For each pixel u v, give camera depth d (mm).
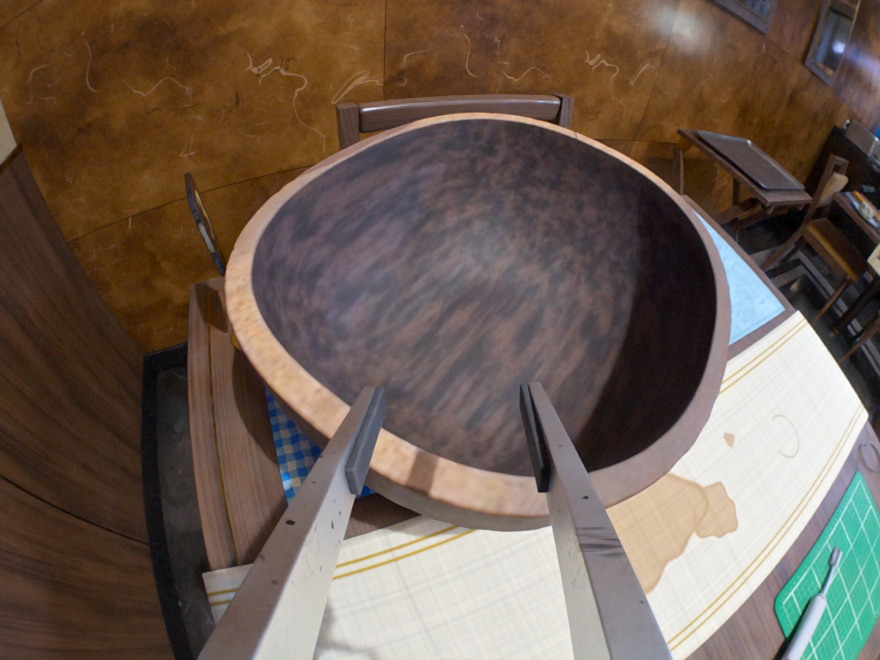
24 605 229
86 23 356
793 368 428
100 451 667
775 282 1798
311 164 877
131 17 410
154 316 991
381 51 717
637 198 351
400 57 744
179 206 792
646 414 248
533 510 138
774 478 324
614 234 386
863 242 2249
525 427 87
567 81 930
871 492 297
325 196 303
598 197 383
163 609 633
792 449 347
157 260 866
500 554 283
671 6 773
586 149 359
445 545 285
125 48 452
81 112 489
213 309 409
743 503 309
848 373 1417
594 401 323
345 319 348
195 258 924
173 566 780
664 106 1101
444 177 403
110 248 763
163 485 919
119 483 704
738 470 333
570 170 385
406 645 231
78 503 510
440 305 410
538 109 596
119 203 696
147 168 677
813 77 1140
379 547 279
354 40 674
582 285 412
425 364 365
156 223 790
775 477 325
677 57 938
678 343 277
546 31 787
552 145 376
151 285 911
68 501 479
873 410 1265
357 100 793
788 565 258
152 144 643
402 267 403
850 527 269
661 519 303
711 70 1009
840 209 1761
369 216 361
